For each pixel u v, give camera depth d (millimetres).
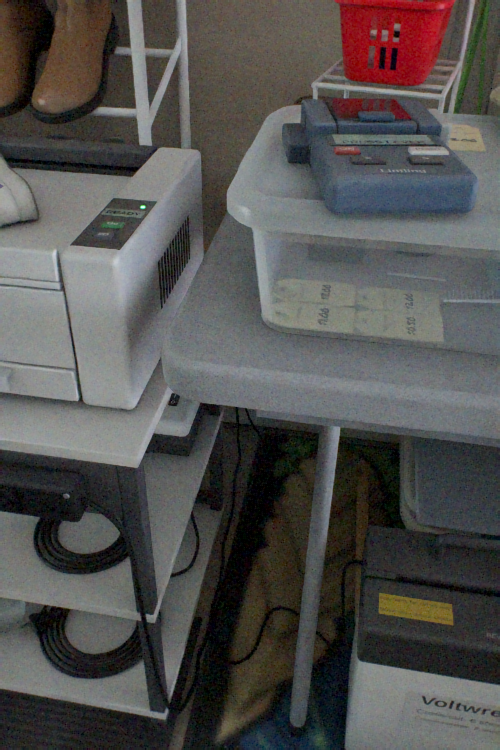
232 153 1269
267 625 1205
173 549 923
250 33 1142
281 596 1253
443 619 828
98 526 955
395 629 817
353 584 1276
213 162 1286
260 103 1206
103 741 1041
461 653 809
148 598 821
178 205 814
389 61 776
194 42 1166
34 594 862
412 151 524
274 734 1052
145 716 1041
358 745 1002
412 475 1160
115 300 653
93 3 1016
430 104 1156
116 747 1034
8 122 1312
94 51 1019
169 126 1260
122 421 731
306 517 1407
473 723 905
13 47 1025
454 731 927
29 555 912
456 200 493
